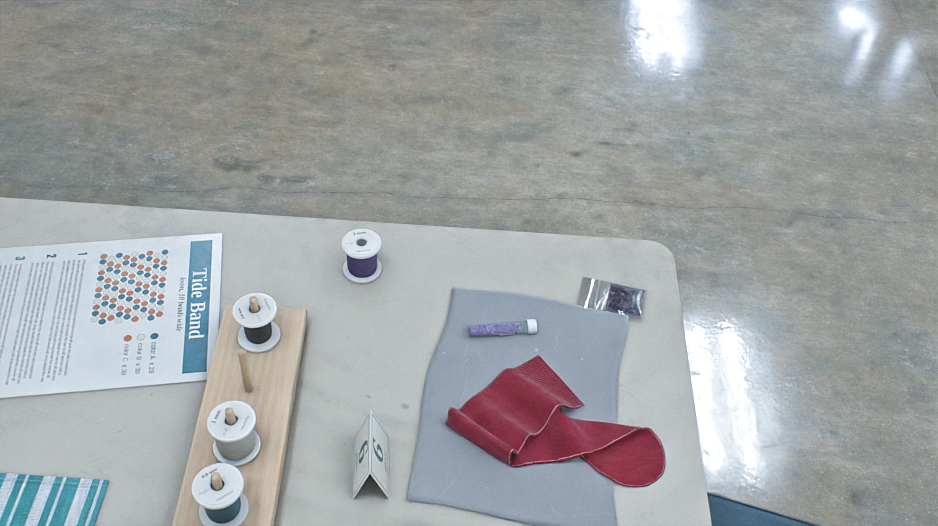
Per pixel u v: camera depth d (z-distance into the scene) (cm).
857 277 218.5
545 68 268.4
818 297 213.8
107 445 96.4
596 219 227.9
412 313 109.7
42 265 112.0
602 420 100.5
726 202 233.8
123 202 225.3
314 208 226.6
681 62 273.0
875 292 215.6
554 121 252.5
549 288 113.1
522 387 101.3
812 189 238.4
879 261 222.3
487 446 96.1
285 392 99.2
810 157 246.8
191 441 97.1
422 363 104.9
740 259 220.9
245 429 90.6
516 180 236.2
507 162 240.6
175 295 109.8
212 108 250.3
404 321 108.8
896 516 177.5
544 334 108.1
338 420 99.5
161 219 118.3
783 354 202.4
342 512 92.4
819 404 194.0
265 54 267.5
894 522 176.6
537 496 94.1
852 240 226.6
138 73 259.2
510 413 100.0
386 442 97.1
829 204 234.9
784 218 230.8
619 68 269.8
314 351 105.4
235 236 116.8
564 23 284.1
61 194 226.3
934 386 198.3
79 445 96.2
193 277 111.8
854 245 225.5
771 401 194.0
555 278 114.3
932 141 253.3
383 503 93.2
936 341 206.6
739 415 191.4
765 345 203.9
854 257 222.8
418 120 250.5
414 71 264.9
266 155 238.7
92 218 117.9
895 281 218.1
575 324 109.2
